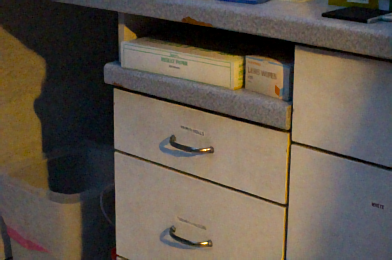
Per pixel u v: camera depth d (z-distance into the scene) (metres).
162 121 1.721
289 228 1.541
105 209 2.233
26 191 2.217
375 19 1.384
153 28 1.849
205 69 1.619
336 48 1.372
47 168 2.460
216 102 1.591
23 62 2.379
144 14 1.665
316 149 1.478
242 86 1.608
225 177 1.628
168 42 1.746
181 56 1.651
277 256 1.573
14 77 2.364
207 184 1.665
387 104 1.351
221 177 1.636
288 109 1.486
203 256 1.710
